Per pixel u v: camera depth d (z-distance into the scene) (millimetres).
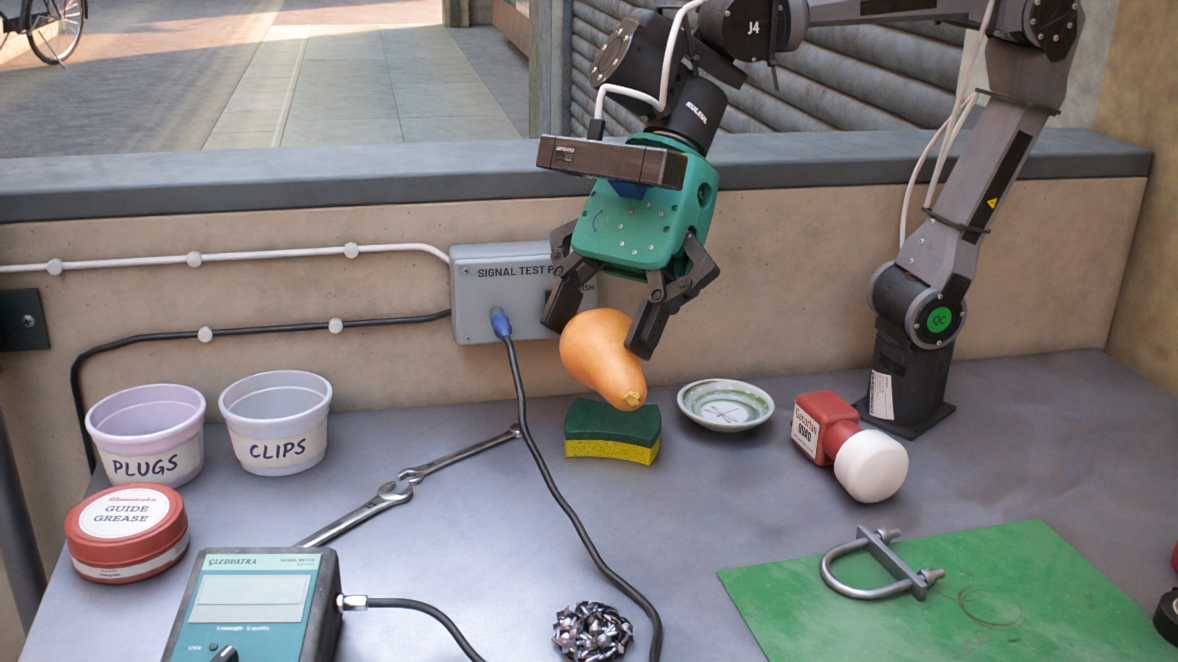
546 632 693
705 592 737
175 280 890
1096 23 1147
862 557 777
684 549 785
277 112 5892
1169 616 687
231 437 865
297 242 901
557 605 720
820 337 1072
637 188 756
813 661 669
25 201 831
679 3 2920
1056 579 754
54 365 896
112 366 909
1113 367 1112
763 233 1005
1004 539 802
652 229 753
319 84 6747
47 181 852
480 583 740
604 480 875
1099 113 1155
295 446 856
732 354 1056
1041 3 806
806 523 821
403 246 917
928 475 894
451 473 879
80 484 949
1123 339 1144
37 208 835
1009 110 871
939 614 715
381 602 662
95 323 889
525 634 690
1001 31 849
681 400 968
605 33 3858
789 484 876
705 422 932
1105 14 1131
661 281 743
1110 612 719
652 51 757
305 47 8297
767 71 2323
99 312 885
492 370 999
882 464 826
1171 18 1034
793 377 1070
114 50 8052
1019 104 865
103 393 917
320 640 616
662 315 747
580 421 915
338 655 665
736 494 859
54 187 836
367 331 952
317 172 892
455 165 925
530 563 764
